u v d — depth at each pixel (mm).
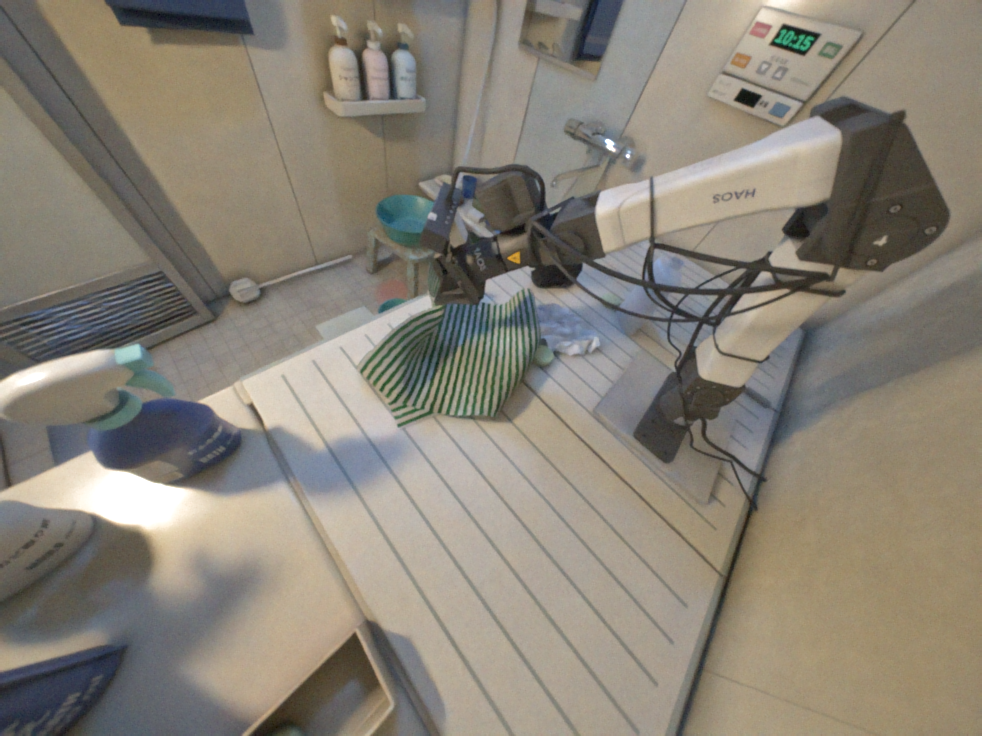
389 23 976
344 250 1435
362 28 939
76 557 319
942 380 403
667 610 378
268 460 407
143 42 693
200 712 275
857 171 218
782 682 289
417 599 340
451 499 408
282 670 299
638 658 345
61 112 681
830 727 243
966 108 538
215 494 374
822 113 245
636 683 332
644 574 398
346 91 944
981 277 491
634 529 429
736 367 396
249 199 1037
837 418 500
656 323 725
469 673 313
